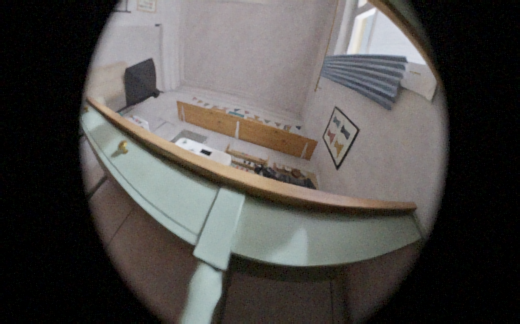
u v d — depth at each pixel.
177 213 0.142
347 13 0.919
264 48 1.863
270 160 1.216
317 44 1.648
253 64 2.022
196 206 0.163
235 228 0.152
